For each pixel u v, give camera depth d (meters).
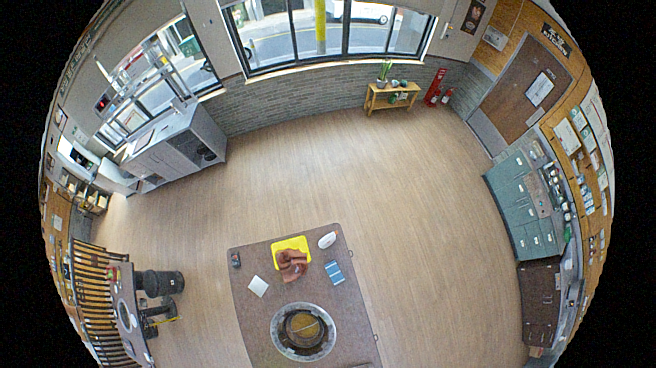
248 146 2.109
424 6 0.959
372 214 1.664
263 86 1.669
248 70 1.494
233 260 0.829
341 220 1.648
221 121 1.896
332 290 0.774
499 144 1.748
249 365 0.984
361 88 2.077
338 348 0.629
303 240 0.892
